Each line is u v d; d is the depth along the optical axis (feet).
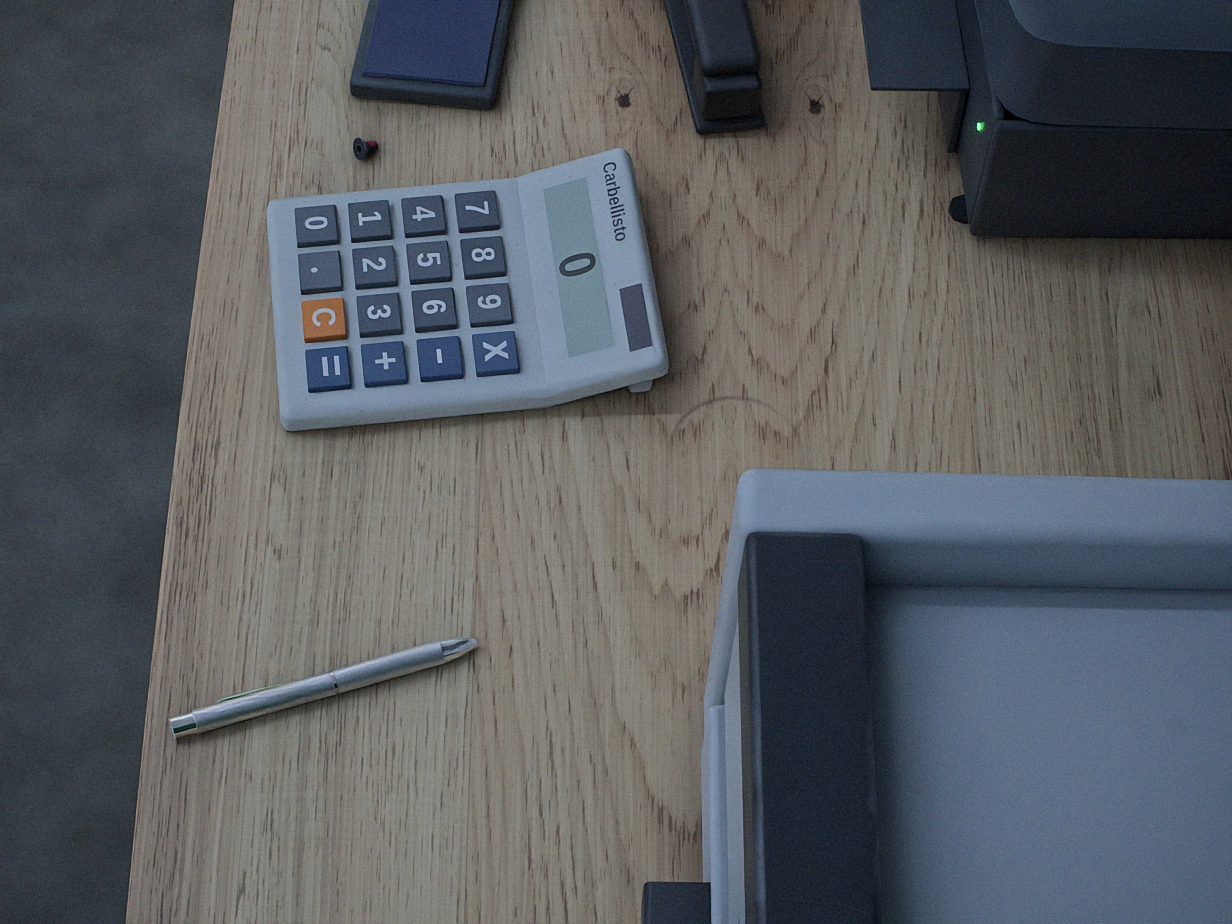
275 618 3.440
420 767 3.325
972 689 2.848
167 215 6.913
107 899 5.788
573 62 4.022
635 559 3.515
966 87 3.796
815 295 3.781
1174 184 3.725
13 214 6.899
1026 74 3.524
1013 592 2.920
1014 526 2.838
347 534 3.519
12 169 6.989
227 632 3.425
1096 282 3.818
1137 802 2.774
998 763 2.797
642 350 3.588
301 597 3.460
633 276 3.658
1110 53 3.460
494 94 3.937
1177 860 2.736
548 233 3.743
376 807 3.290
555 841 3.273
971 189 3.811
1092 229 3.823
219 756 3.320
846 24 4.094
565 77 4.003
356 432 3.613
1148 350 3.751
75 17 7.321
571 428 3.631
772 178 3.904
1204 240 3.875
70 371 6.612
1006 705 2.838
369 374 3.591
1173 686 2.858
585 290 3.668
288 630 3.430
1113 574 2.902
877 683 2.848
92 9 7.341
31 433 6.498
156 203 6.936
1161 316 3.788
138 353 6.652
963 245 3.846
